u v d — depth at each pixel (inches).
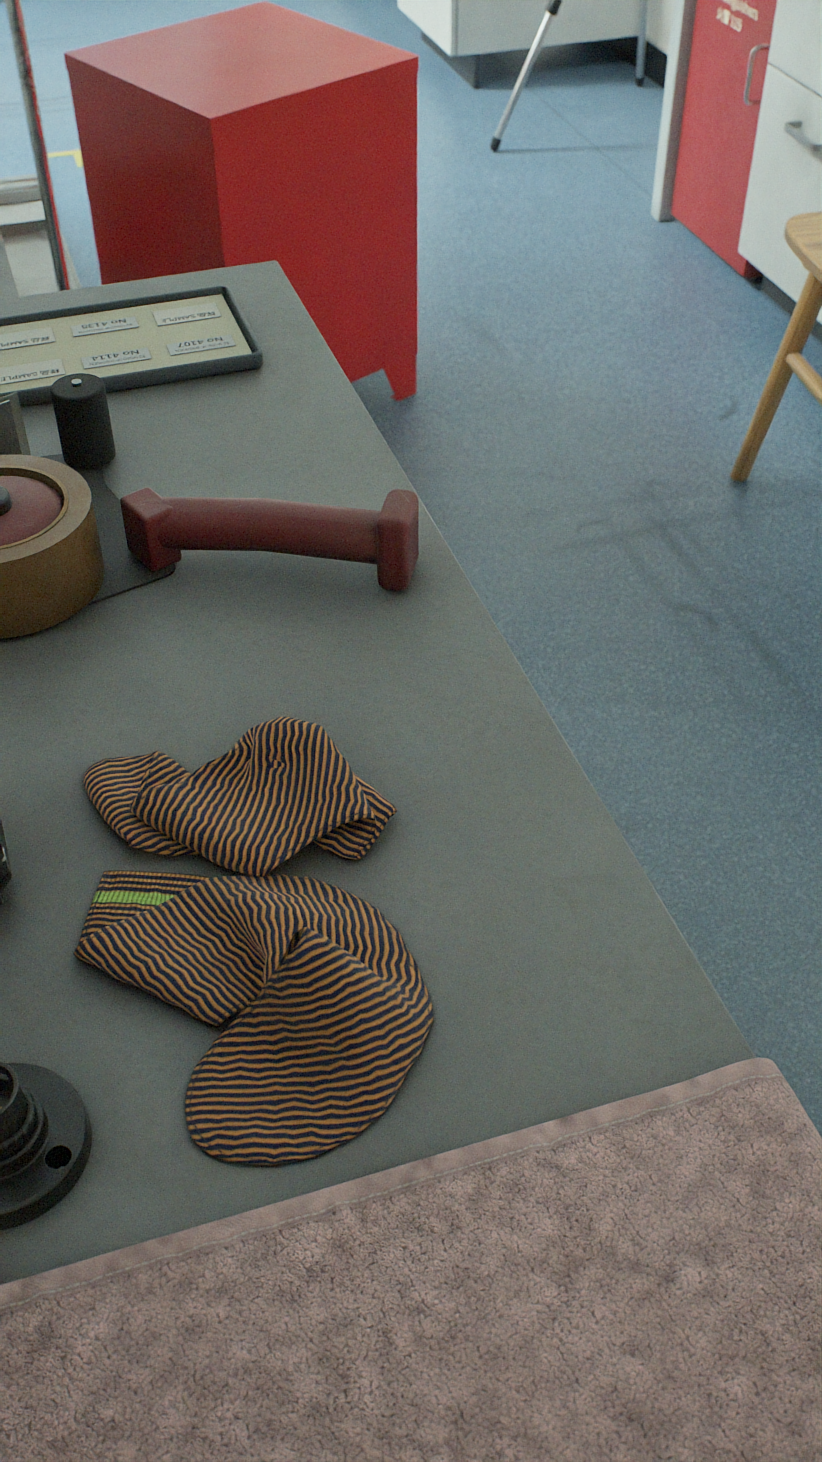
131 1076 21.64
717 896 68.07
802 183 101.88
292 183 86.18
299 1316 18.69
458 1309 18.75
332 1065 21.36
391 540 29.52
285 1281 19.05
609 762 74.91
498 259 119.98
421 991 22.59
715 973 64.70
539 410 101.62
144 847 24.71
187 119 81.64
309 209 88.08
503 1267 19.18
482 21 146.22
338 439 35.18
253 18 93.31
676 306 113.47
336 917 23.46
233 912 23.25
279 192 85.86
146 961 22.67
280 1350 18.36
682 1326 18.57
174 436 35.31
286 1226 19.63
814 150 97.41
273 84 83.97
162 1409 17.82
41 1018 22.43
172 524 30.30
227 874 24.64
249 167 83.47
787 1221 19.62
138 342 38.27
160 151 85.40
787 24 99.43
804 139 97.96
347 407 36.32
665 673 80.22
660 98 148.36
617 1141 20.58
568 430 99.59
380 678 28.47
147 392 36.92
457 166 135.02
